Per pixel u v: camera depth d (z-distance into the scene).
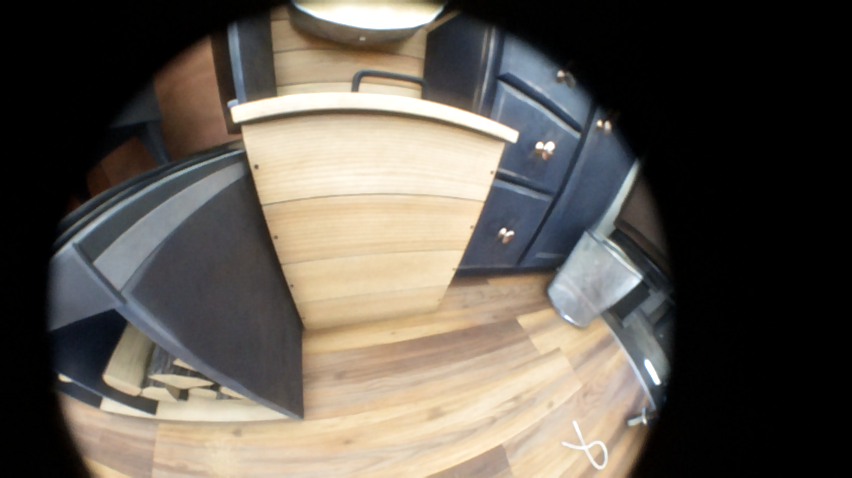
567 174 0.288
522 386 0.369
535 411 0.326
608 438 0.229
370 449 0.305
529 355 0.424
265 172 0.188
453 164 0.215
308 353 0.433
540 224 0.428
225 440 0.292
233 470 0.258
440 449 0.300
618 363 0.368
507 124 0.207
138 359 0.208
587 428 0.268
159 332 0.073
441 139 0.187
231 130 0.190
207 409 0.287
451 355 0.432
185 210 0.091
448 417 0.340
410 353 0.437
